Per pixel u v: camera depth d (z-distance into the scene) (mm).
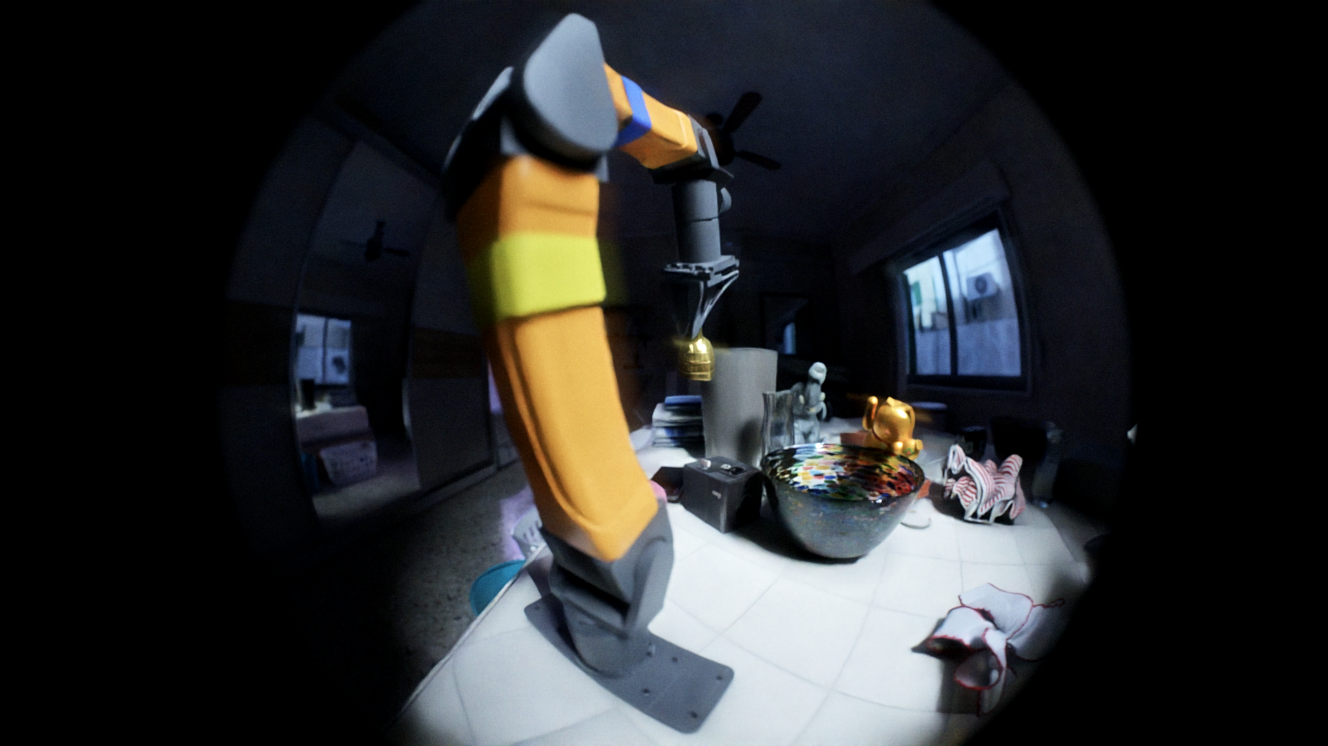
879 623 143
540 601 199
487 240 83
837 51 524
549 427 106
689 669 135
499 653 125
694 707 97
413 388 1169
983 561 139
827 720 65
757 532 363
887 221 1817
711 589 248
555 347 106
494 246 82
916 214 1291
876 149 1256
